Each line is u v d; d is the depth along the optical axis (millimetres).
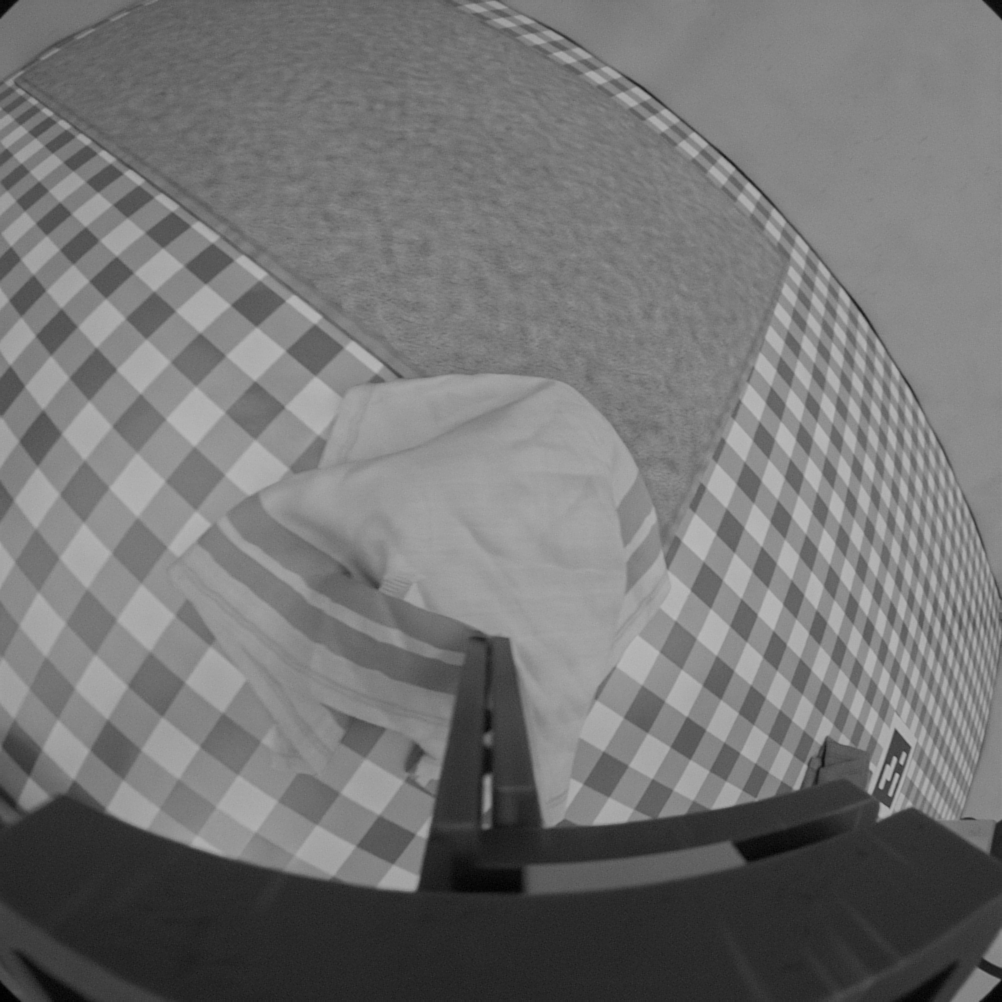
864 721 302
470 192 251
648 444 256
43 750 124
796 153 343
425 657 130
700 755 237
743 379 300
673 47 318
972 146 199
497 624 148
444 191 244
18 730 120
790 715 268
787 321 351
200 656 164
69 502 152
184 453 176
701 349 290
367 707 143
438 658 128
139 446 169
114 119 174
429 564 145
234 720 163
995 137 173
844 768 270
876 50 197
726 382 292
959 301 328
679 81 348
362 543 151
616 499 231
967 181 229
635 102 359
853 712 297
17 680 126
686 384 277
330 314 207
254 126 209
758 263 348
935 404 439
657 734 229
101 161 173
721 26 269
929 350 398
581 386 248
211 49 207
